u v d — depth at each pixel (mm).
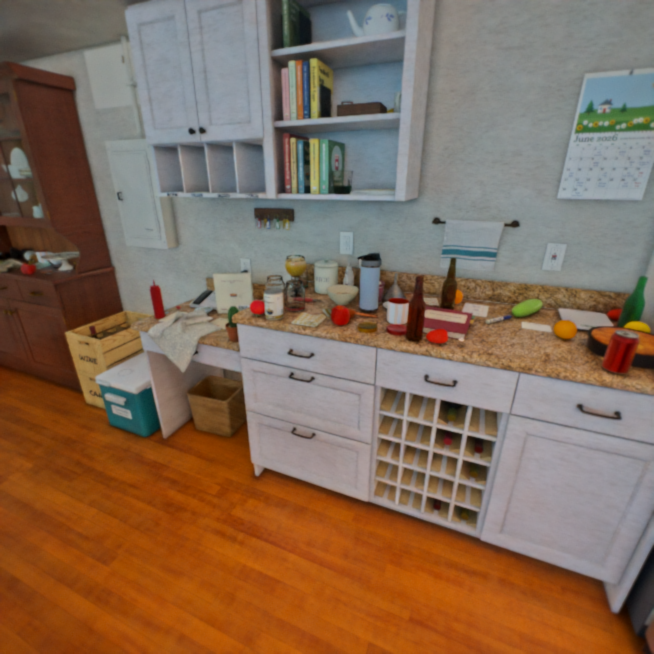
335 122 1407
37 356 2679
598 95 1281
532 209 1491
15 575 1390
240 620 1249
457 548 1493
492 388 1181
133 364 2262
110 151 2143
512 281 1618
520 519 1321
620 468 1115
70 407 2433
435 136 1537
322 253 1939
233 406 2111
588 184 1380
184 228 2251
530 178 1456
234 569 1415
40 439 2130
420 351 1219
